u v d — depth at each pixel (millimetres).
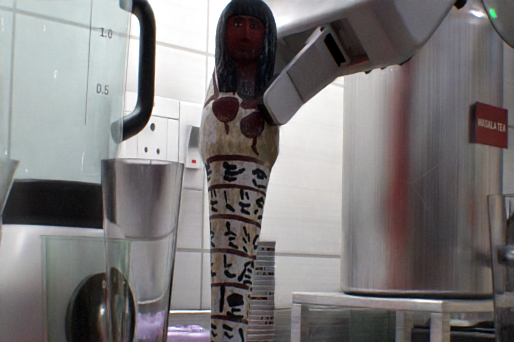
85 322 876
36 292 870
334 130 1536
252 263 577
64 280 877
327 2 568
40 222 901
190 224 1321
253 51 581
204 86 1345
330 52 567
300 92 569
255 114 576
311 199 1494
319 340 1485
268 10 586
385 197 1114
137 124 1016
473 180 1110
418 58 1109
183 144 1267
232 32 581
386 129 1118
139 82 1031
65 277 879
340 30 569
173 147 1255
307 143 1490
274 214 1436
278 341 1422
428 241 1096
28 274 875
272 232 1432
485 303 1095
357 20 540
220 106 577
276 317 1420
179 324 1290
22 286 872
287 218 1456
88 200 919
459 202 1102
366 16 531
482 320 1458
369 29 536
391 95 1118
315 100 1506
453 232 1098
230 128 575
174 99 1306
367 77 1140
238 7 581
